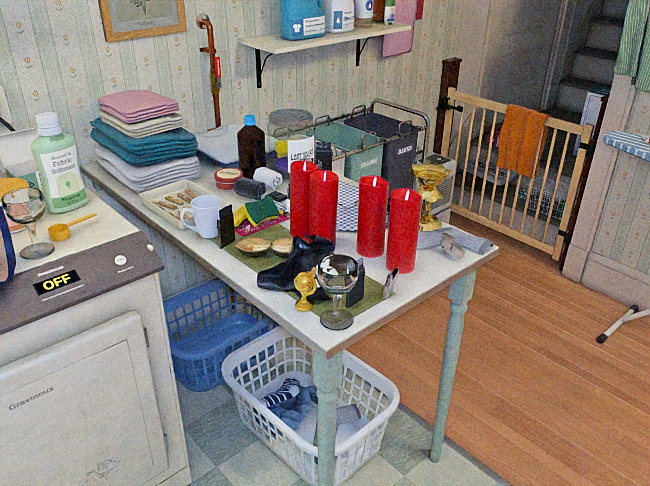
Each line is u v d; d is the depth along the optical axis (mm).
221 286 2573
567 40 4018
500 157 3125
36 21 1778
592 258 2899
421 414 2219
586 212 2841
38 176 1620
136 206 1771
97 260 1388
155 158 1820
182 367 2215
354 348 2541
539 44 3874
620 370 2442
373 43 2791
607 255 2854
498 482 1962
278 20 2372
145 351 1511
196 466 2004
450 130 3344
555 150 3527
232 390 2090
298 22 2222
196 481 1953
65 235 1432
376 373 2039
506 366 2455
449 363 1785
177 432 1778
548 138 3705
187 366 2425
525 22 3676
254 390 2239
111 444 1552
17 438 1348
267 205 1681
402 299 1375
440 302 2840
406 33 2796
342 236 1628
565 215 2962
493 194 3257
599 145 2682
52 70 1863
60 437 1430
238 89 2370
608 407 2262
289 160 1903
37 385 1330
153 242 2378
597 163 2718
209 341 2563
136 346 1484
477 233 3434
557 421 2198
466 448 2084
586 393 2325
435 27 3054
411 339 2598
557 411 2241
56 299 1300
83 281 1346
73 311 1373
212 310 2575
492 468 2012
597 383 2374
